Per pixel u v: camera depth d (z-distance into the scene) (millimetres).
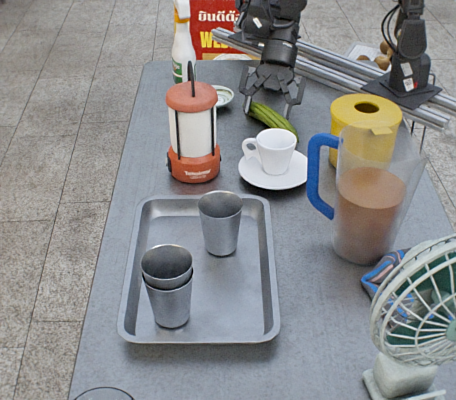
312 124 1315
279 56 1277
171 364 817
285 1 1245
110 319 880
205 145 1104
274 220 1059
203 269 962
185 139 1089
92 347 838
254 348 839
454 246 557
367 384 776
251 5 1269
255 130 1294
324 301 909
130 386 787
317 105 1381
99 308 896
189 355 829
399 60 1312
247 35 1599
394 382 725
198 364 817
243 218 1062
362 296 916
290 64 1289
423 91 1354
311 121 1325
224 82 1471
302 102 1392
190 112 1049
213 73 1510
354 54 3053
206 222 940
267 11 1274
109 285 935
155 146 1246
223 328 867
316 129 1298
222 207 993
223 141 1260
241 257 984
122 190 1128
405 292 563
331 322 876
